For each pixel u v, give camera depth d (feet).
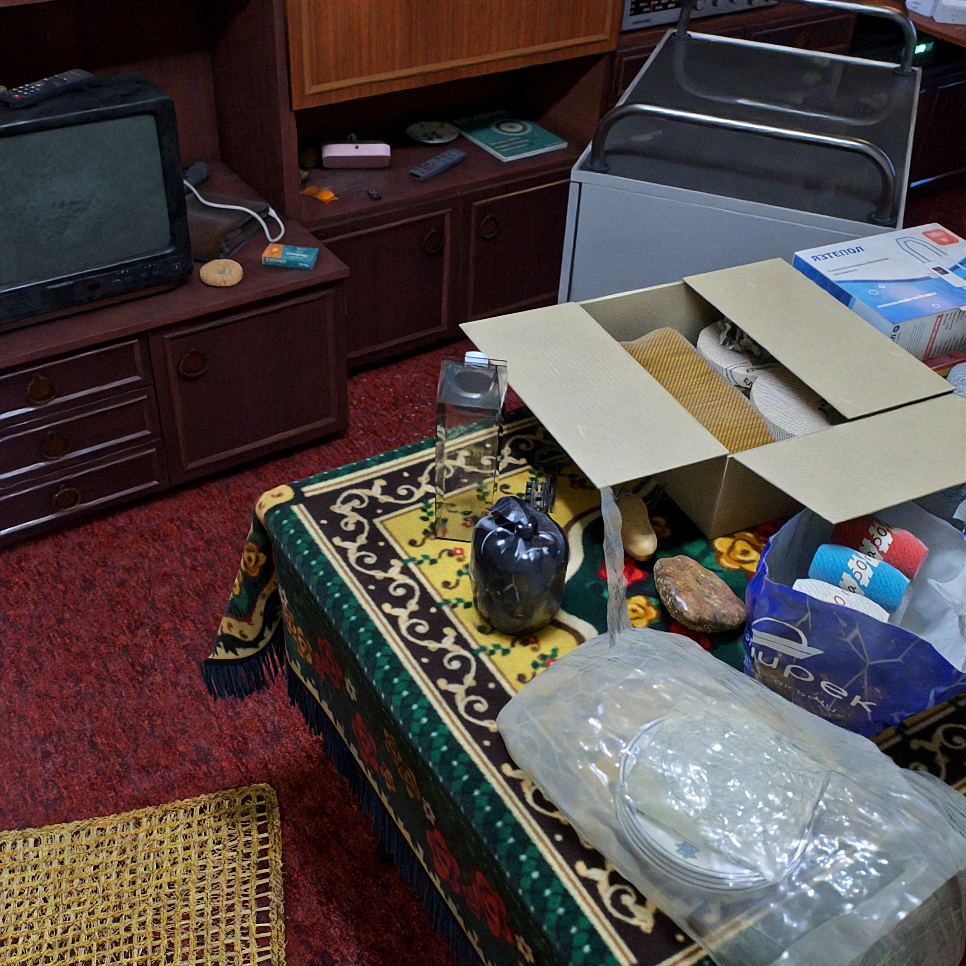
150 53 8.677
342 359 8.728
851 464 4.466
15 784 6.636
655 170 7.152
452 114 10.524
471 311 10.230
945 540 4.393
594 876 3.581
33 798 6.570
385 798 4.559
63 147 6.833
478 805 3.740
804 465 4.473
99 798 6.592
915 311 5.491
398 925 6.081
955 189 13.706
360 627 4.309
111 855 6.291
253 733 7.002
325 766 6.842
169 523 8.433
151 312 7.609
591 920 3.437
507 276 10.253
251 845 6.397
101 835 6.408
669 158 7.305
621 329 5.651
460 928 4.228
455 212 9.517
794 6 10.506
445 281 9.857
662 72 8.511
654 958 3.378
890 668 3.687
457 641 4.326
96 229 7.228
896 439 4.636
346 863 6.349
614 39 9.452
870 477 4.371
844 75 8.659
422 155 9.883
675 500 5.015
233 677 5.491
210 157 9.418
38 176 6.840
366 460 5.092
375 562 4.635
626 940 3.412
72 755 6.812
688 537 4.852
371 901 6.180
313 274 8.107
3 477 7.624
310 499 4.872
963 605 3.671
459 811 3.807
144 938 5.955
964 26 10.439
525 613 4.233
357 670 4.331
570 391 4.826
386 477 5.039
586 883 3.551
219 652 5.437
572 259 7.491
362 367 10.061
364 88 8.400
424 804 4.152
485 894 3.884
